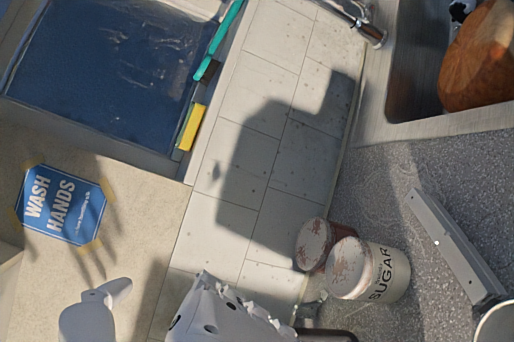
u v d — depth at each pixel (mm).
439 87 558
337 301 538
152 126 738
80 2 695
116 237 545
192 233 585
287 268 642
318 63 705
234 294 194
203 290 151
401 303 410
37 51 655
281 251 640
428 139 477
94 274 525
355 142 665
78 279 515
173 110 757
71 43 684
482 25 441
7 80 624
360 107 692
